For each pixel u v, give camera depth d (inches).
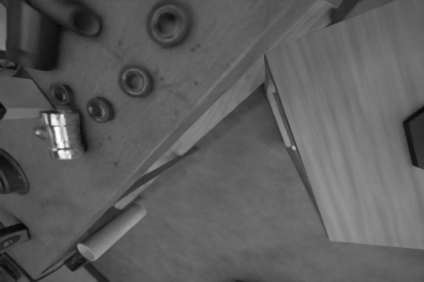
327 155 9.31
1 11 6.09
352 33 7.36
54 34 5.32
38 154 9.34
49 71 6.57
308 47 8.10
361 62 7.55
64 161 8.45
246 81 27.59
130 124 5.79
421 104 7.24
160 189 58.70
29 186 11.49
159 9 3.85
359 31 7.25
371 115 8.01
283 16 3.36
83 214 9.60
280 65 8.79
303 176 18.87
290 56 8.50
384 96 7.62
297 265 46.62
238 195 46.69
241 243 52.11
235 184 45.89
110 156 6.82
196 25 3.90
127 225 21.16
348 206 9.75
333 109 8.52
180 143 37.08
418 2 6.39
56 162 8.82
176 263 70.01
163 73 4.65
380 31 7.01
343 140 8.78
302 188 39.04
